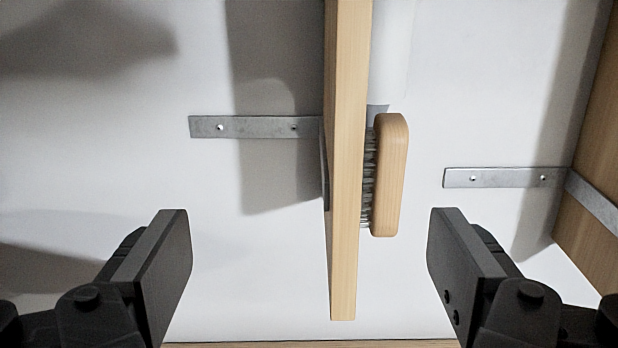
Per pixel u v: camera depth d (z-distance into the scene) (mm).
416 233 505
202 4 391
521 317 80
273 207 486
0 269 517
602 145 416
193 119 434
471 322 98
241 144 451
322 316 559
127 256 101
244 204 483
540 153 463
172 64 414
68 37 401
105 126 440
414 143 455
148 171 463
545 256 523
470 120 445
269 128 440
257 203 483
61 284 528
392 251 516
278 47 409
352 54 226
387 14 318
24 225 490
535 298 84
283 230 500
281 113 437
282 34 404
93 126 440
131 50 407
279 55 412
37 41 401
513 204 490
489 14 400
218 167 462
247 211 487
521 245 515
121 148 451
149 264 98
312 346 565
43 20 393
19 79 416
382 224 314
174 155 455
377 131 289
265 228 498
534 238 511
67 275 522
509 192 483
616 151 396
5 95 423
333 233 276
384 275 532
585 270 442
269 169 465
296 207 486
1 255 508
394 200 304
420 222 498
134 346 67
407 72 352
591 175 433
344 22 219
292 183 473
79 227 492
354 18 219
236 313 554
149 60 412
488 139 455
